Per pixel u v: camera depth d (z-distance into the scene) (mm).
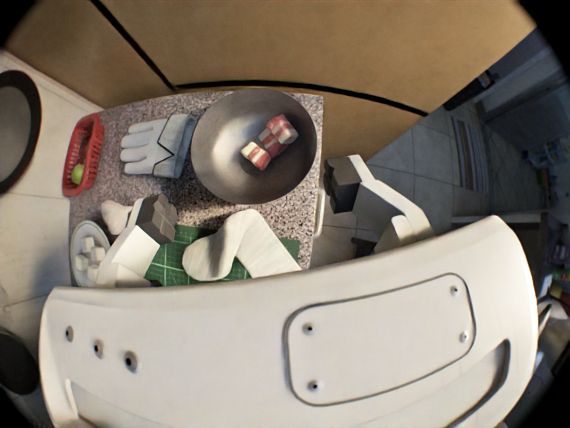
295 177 294
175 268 325
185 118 288
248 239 313
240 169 321
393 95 313
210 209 328
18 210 175
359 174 70
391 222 56
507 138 1020
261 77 335
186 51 249
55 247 301
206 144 285
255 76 333
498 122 919
